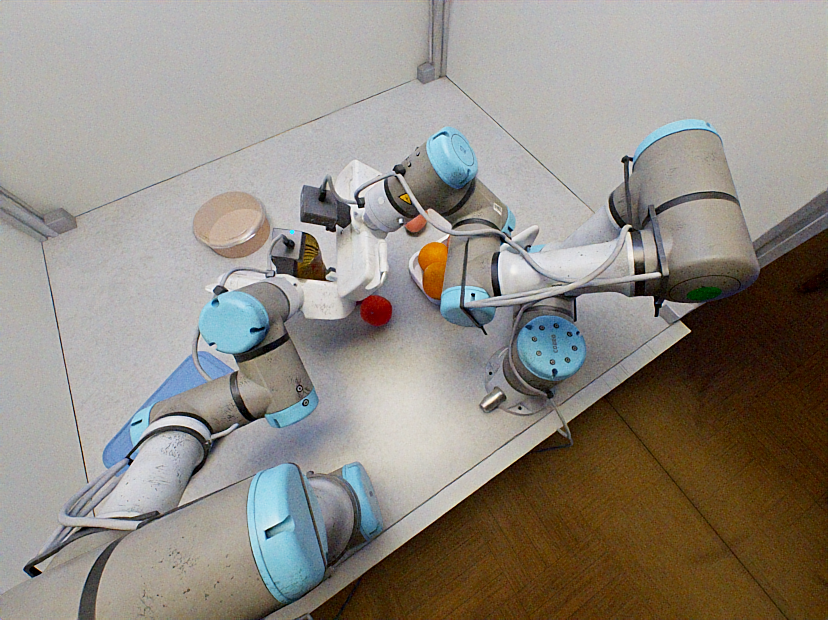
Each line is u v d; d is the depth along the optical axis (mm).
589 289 343
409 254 782
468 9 849
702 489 1195
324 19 805
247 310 347
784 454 1238
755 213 549
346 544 364
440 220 822
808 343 1411
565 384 653
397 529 560
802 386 1338
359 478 420
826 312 1468
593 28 621
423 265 695
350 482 416
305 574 193
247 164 909
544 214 825
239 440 619
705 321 1459
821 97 430
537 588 1086
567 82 717
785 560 1107
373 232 481
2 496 466
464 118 973
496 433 618
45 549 231
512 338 506
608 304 722
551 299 509
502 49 820
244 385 380
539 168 888
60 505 531
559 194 850
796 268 1561
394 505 572
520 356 481
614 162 716
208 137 866
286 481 213
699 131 330
